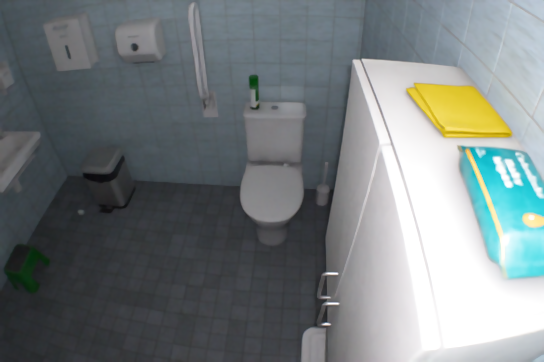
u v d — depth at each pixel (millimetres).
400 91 581
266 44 1876
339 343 652
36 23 1870
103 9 1800
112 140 2481
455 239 329
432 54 838
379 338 382
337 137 2247
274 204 1886
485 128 464
